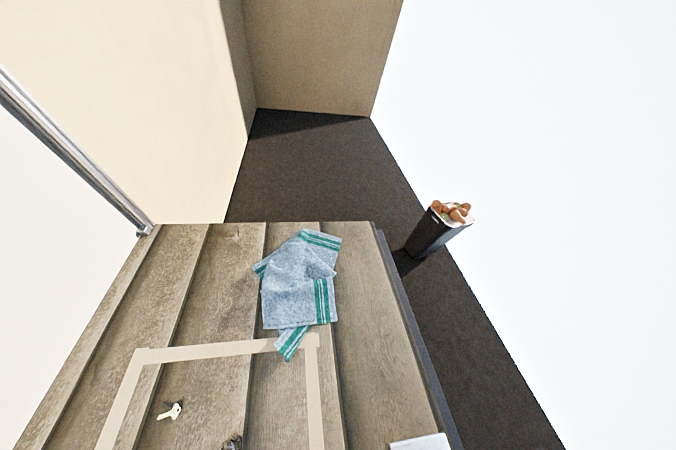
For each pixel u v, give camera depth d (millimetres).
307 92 3163
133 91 764
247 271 686
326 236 819
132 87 760
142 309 575
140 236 726
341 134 3019
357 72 3013
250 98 2800
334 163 2484
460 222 1289
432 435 469
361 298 671
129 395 460
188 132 1156
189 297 611
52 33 510
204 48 1377
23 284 413
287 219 1804
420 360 572
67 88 542
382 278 728
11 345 394
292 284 649
